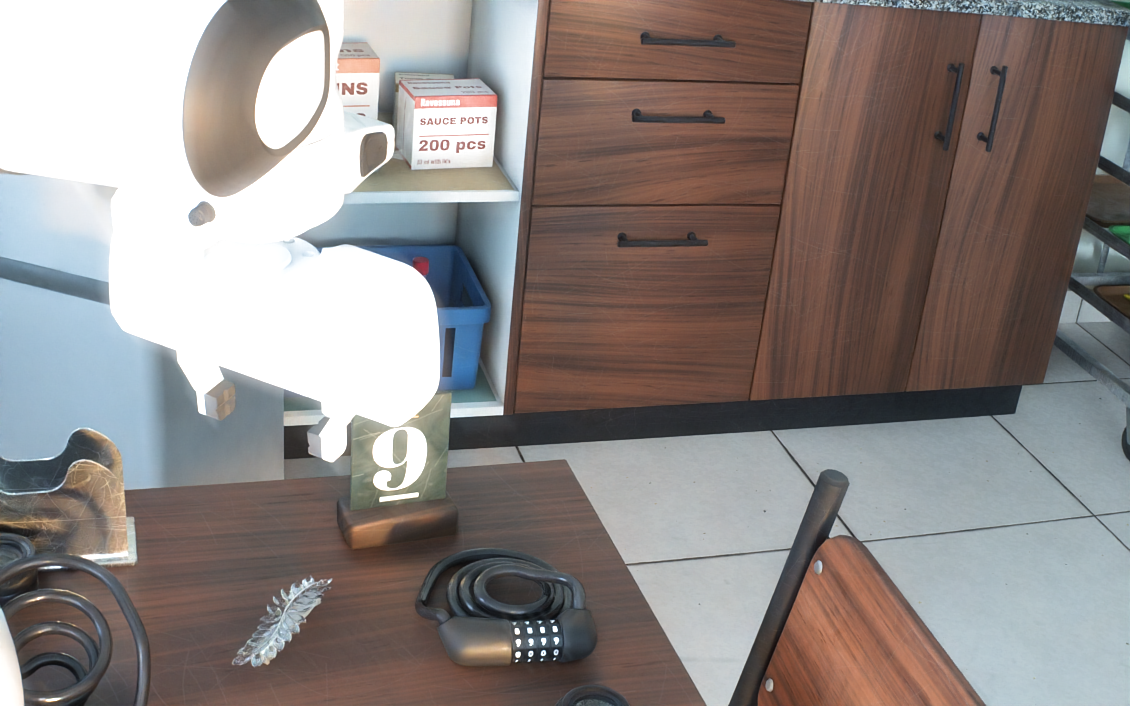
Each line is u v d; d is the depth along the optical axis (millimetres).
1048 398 2986
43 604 860
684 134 2333
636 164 2334
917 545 2406
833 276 2545
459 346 2472
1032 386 3034
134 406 1663
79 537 893
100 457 918
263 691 812
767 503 2491
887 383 2694
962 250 2600
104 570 793
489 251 2539
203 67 533
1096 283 3292
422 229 2791
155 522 958
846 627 878
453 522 975
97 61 536
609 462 2571
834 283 2553
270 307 718
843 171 2450
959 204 2550
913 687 800
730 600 2214
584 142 2290
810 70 2341
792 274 2519
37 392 1708
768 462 2625
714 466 2593
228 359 746
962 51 2404
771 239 2473
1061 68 2476
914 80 2405
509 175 2376
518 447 2590
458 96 2334
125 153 551
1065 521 2520
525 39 2242
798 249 2498
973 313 2676
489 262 2542
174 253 726
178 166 551
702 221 2418
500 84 2414
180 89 532
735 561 2315
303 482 1026
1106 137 3171
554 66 2216
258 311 723
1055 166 2572
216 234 688
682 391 2569
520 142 2297
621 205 2369
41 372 1692
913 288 2608
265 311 721
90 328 1636
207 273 711
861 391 2685
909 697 803
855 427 2783
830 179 2450
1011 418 2882
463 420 2535
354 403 719
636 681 856
